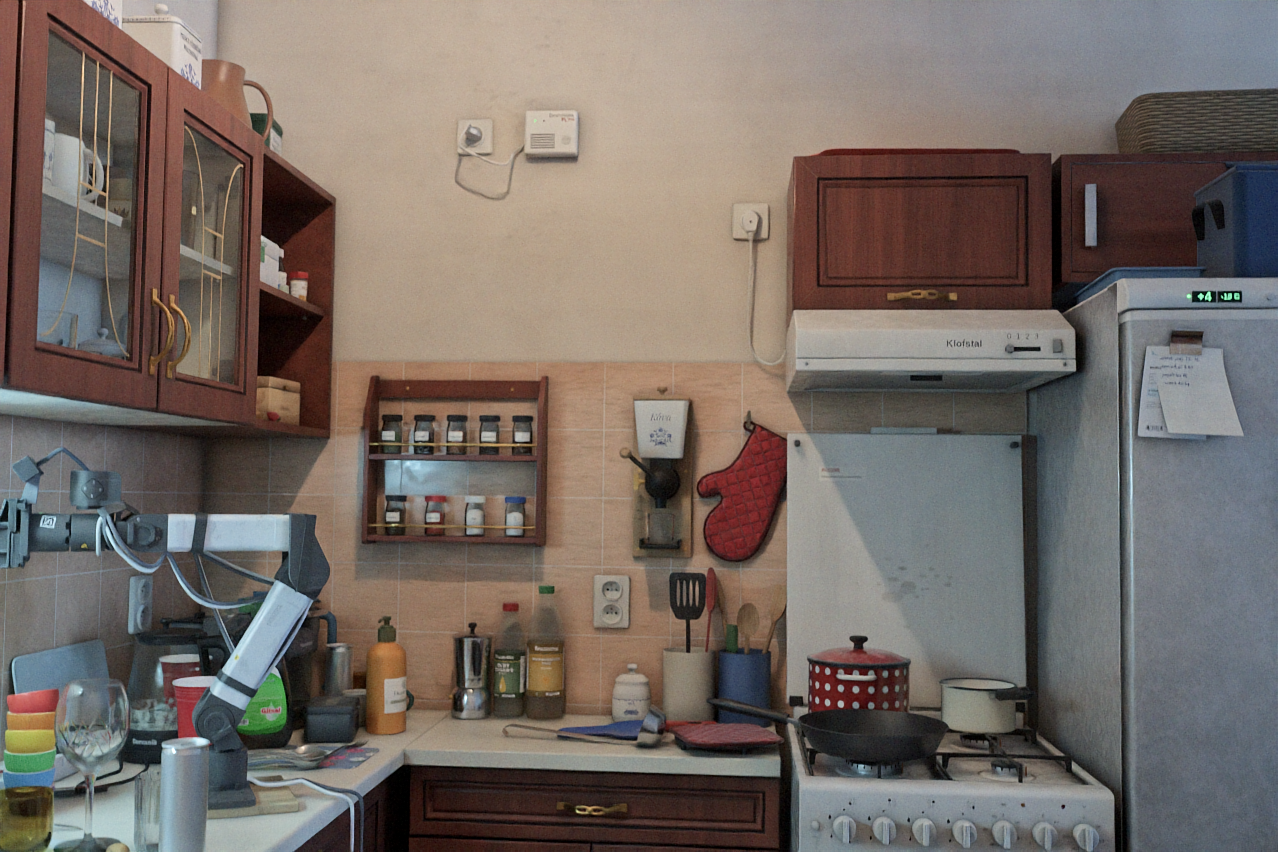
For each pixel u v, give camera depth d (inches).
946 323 88.85
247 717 89.67
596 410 107.89
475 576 108.05
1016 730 93.19
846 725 88.94
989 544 101.57
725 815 90.09
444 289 109.90
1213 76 105.00
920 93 107.11
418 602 108.37
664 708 102.22
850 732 88.73
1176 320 77.13
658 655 106.29
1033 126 106.11
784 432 106.35
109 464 93.85
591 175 109.28
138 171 73.60
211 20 111.83
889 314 91.37
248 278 89.62
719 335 107.53
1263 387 76.22
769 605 105.68
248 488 110.27
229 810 71.16
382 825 89.63
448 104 110.77
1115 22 105.97
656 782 90.42
